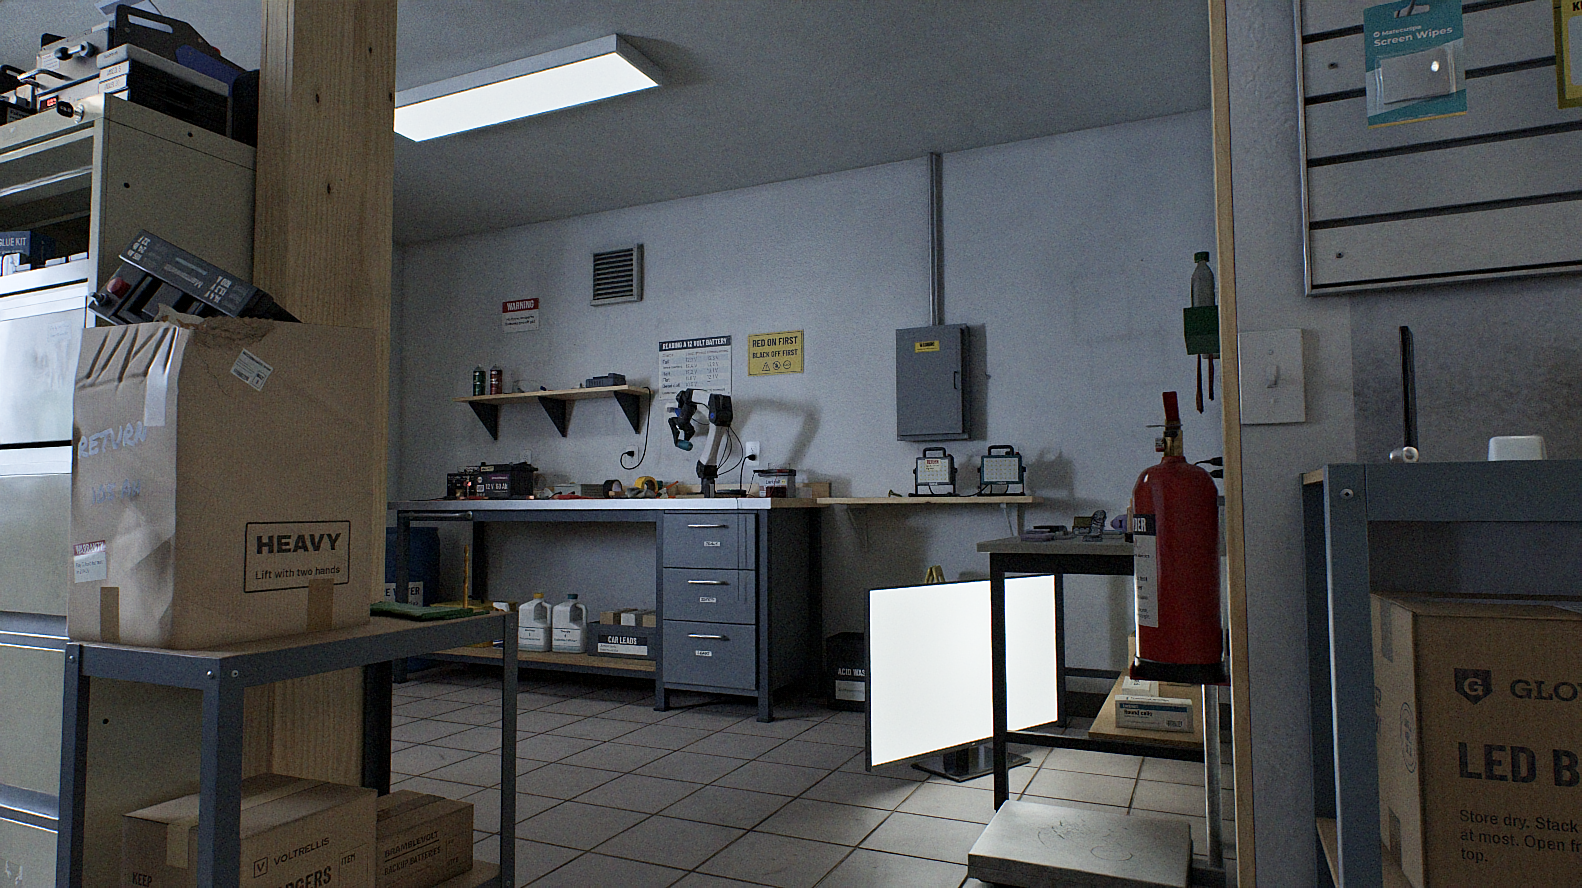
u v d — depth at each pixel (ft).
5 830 5.324
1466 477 2.560
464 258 17.373
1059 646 11.751
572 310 16.225
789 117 12.203
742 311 14.774
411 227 16.912
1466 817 2.597
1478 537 3.356
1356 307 3.556
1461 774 2.607
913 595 9.568
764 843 7.741
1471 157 3.376
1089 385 12.444
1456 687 2.621
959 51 10.450
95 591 4.657
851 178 14.089
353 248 6.366
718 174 14.286
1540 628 2.556
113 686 5.242
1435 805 2.625
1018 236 12.958
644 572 15.302
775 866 7.242
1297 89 3.645
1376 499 2.647
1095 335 12.445
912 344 13.188
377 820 5.500
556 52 10.345
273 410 4.839
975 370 13.117
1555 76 3.283
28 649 5.322
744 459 14.274
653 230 15.586
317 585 5.043
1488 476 2.539
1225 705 11.537
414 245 17.946
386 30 6.681
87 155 5.743
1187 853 6.788
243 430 4.687
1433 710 2.639
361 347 5.358
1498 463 2.531
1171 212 12.119
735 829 8.075
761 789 9.208
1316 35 3.629
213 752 4.148
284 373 4.899
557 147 13.183
